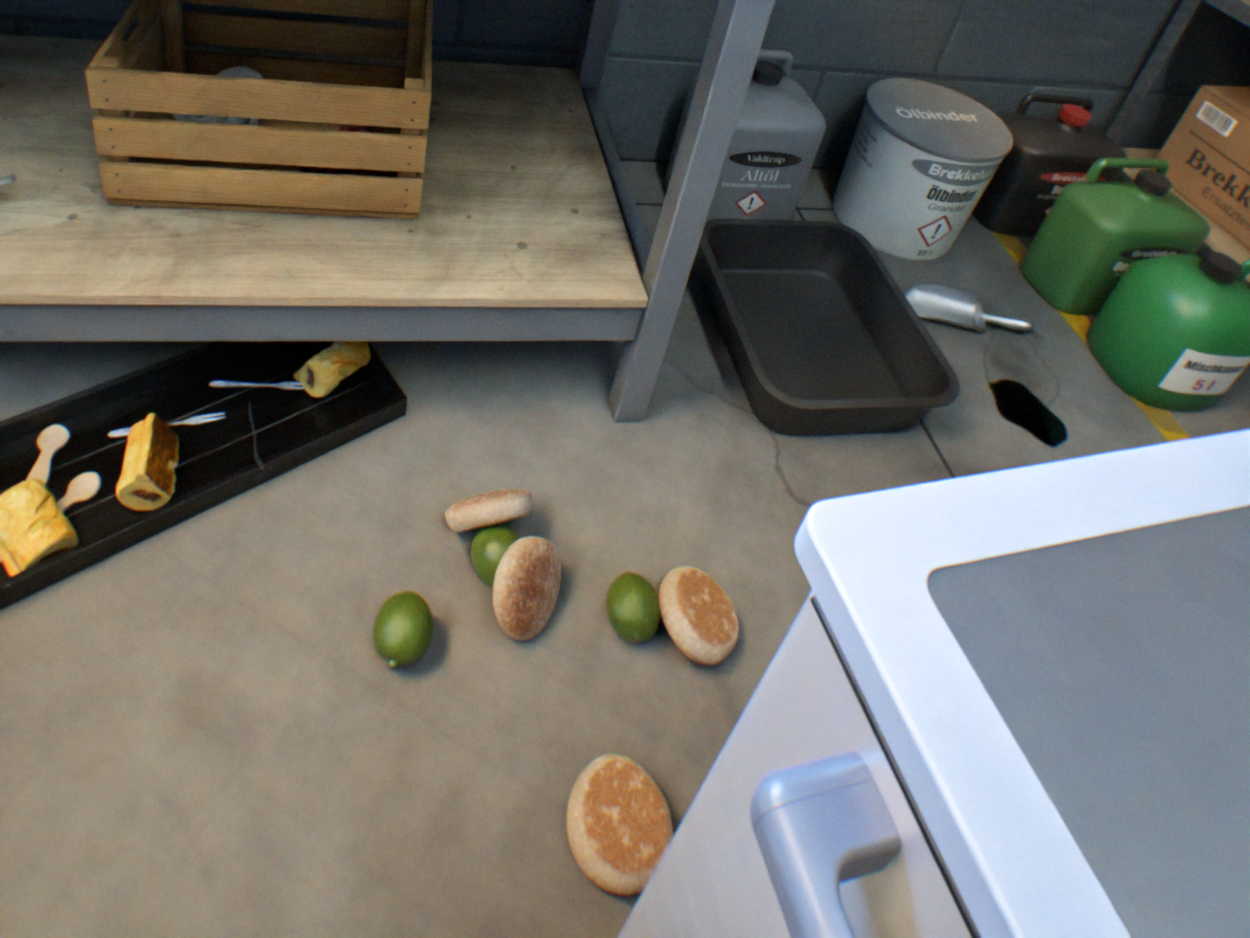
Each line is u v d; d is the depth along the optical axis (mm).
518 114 1443
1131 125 1967
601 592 1029
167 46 1282
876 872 308
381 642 903
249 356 1238
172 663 896
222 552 1000
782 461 1228
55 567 931
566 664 954
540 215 1227
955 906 271
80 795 793
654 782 846
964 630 293
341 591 984
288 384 1197
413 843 801
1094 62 1852
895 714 270
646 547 1086
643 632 959
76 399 1101
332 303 1041
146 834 777
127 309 1010
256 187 1110
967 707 271
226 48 1479
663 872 488
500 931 758
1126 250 1521
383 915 756
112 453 1080
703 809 440
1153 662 293
